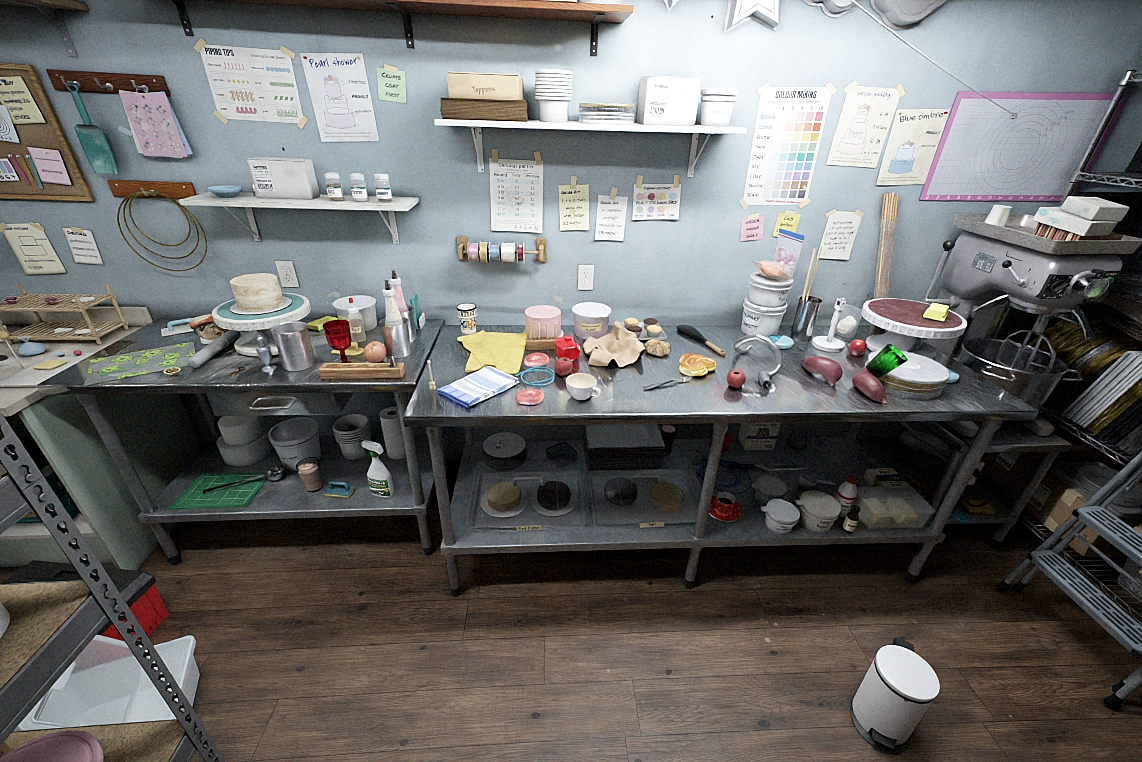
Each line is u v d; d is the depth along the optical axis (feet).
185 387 5.633
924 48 6.242
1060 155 6.969
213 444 8.008
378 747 5.233
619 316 7.747
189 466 7.528
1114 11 6.199
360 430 7.536
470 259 6.870
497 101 5.598
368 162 6.469
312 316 7.444
